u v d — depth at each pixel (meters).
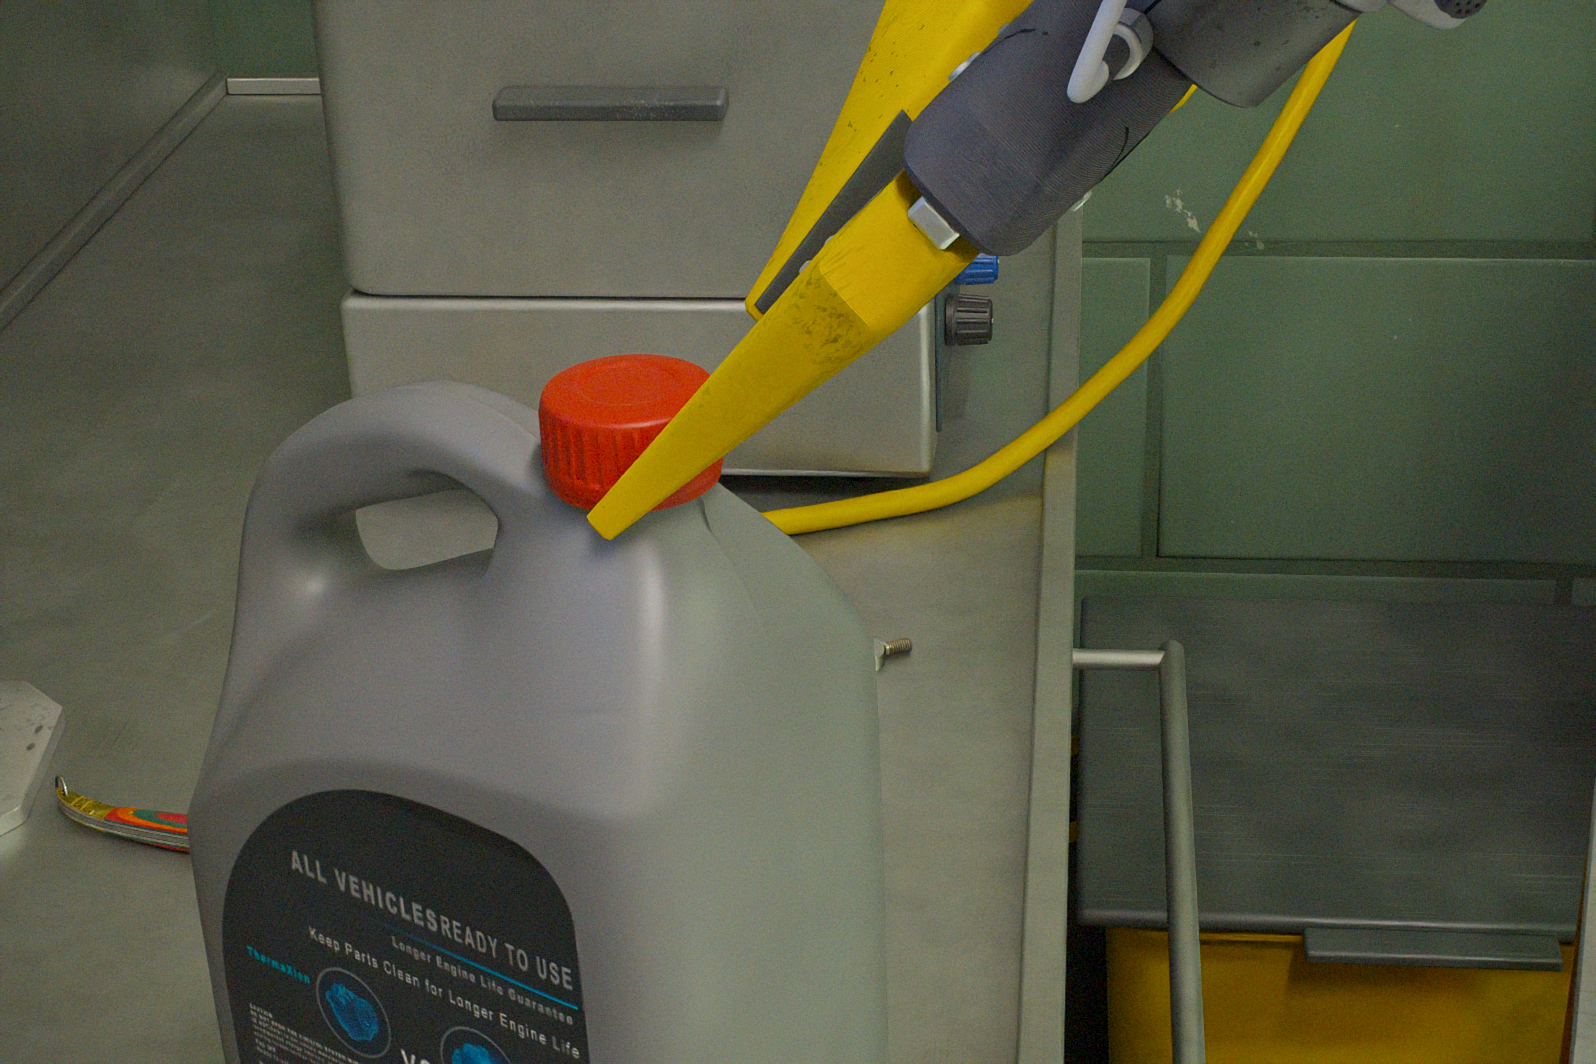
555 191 1.133
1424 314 1.790
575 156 1.124
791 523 1.157
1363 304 1.791
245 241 1.519
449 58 1.109
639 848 0.580
